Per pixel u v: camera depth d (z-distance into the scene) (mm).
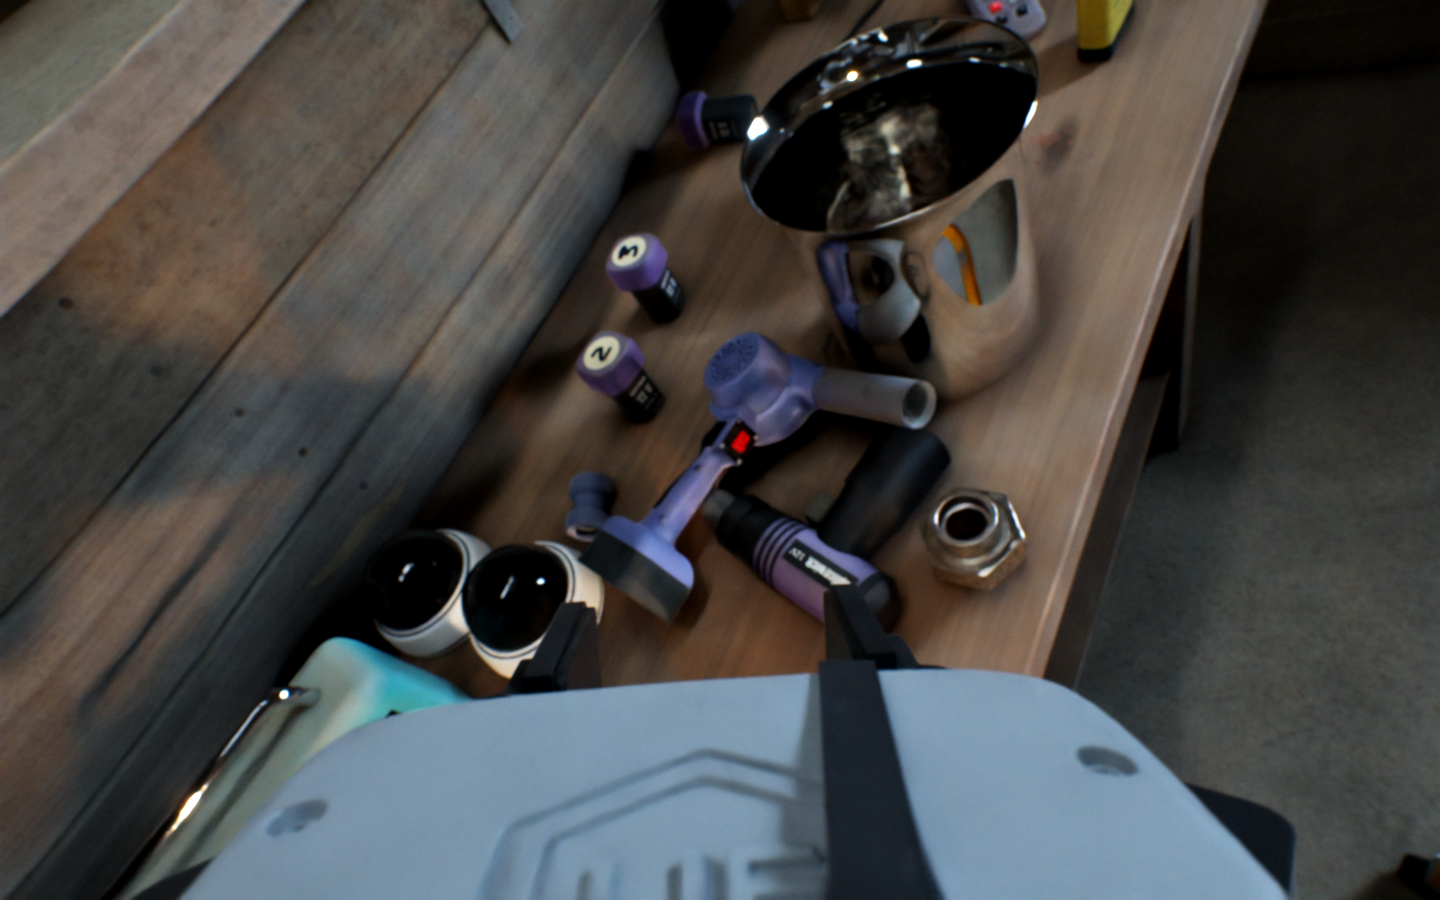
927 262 548
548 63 904
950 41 588
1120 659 1344
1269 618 1293
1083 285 686
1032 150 787
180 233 651
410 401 840
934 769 84
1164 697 1292
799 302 807
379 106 759
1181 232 706
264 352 717
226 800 558
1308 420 1424
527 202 916
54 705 649
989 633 568
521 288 928
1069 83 814
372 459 819
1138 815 77
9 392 590
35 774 651
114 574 660
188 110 465
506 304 915
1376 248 1537
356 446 805
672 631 669
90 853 693
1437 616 1221
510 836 78
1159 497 1453
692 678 640
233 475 716
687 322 858
